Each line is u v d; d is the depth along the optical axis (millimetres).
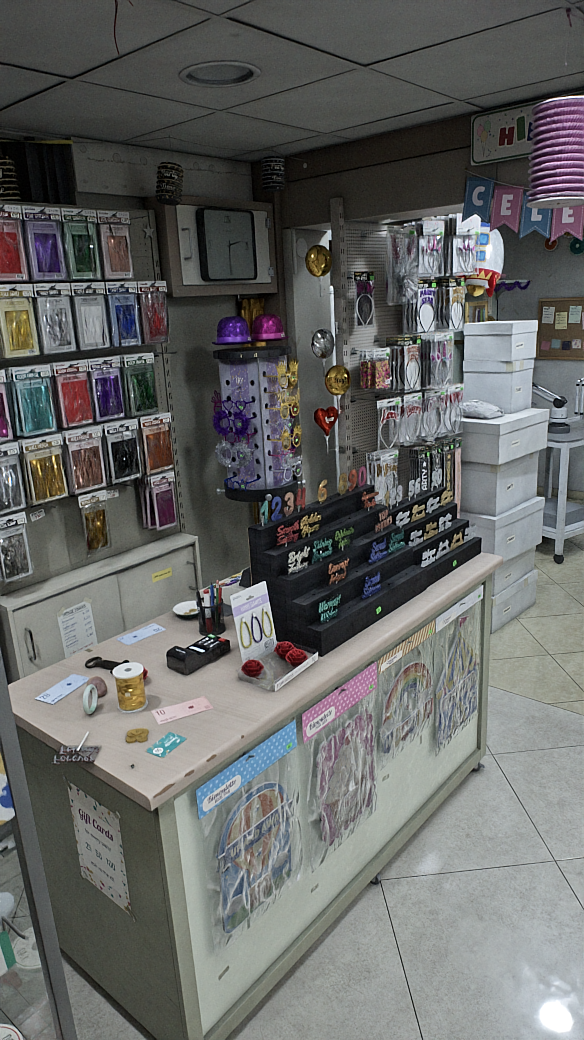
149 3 1556
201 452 3424
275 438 3127
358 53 1964
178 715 1730
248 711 1732
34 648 2623
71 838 1829
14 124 2461
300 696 1795
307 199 3256
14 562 2535
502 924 2154
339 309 3263
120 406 2815
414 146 2851
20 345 2428
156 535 3184
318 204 3224
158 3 1558
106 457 2807
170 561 3137
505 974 1994
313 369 3658
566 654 3725
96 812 1690
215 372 3415
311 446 3741
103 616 2884
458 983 1976
